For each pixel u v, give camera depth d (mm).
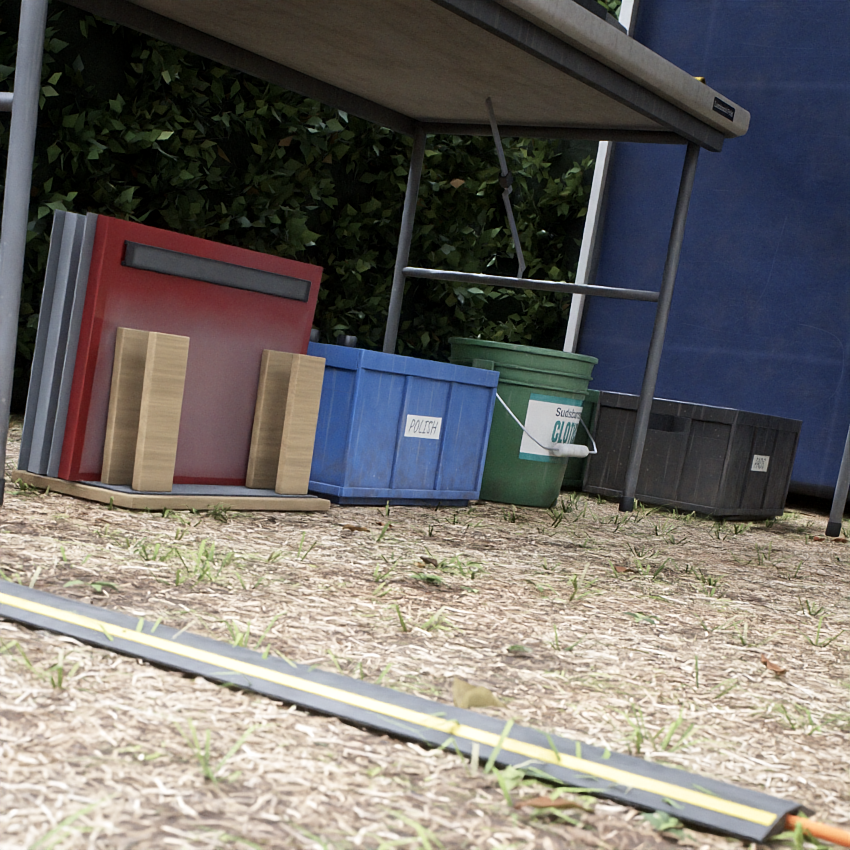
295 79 2758
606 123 2833
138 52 3116
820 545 2821
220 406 1962
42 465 1810
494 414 2637
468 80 2621
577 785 781
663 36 3931
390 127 3036
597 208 4052
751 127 3829
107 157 3147
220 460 1997
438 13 2174
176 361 1772
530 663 1136
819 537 2999
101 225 1710
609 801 771
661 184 3979
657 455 3082
